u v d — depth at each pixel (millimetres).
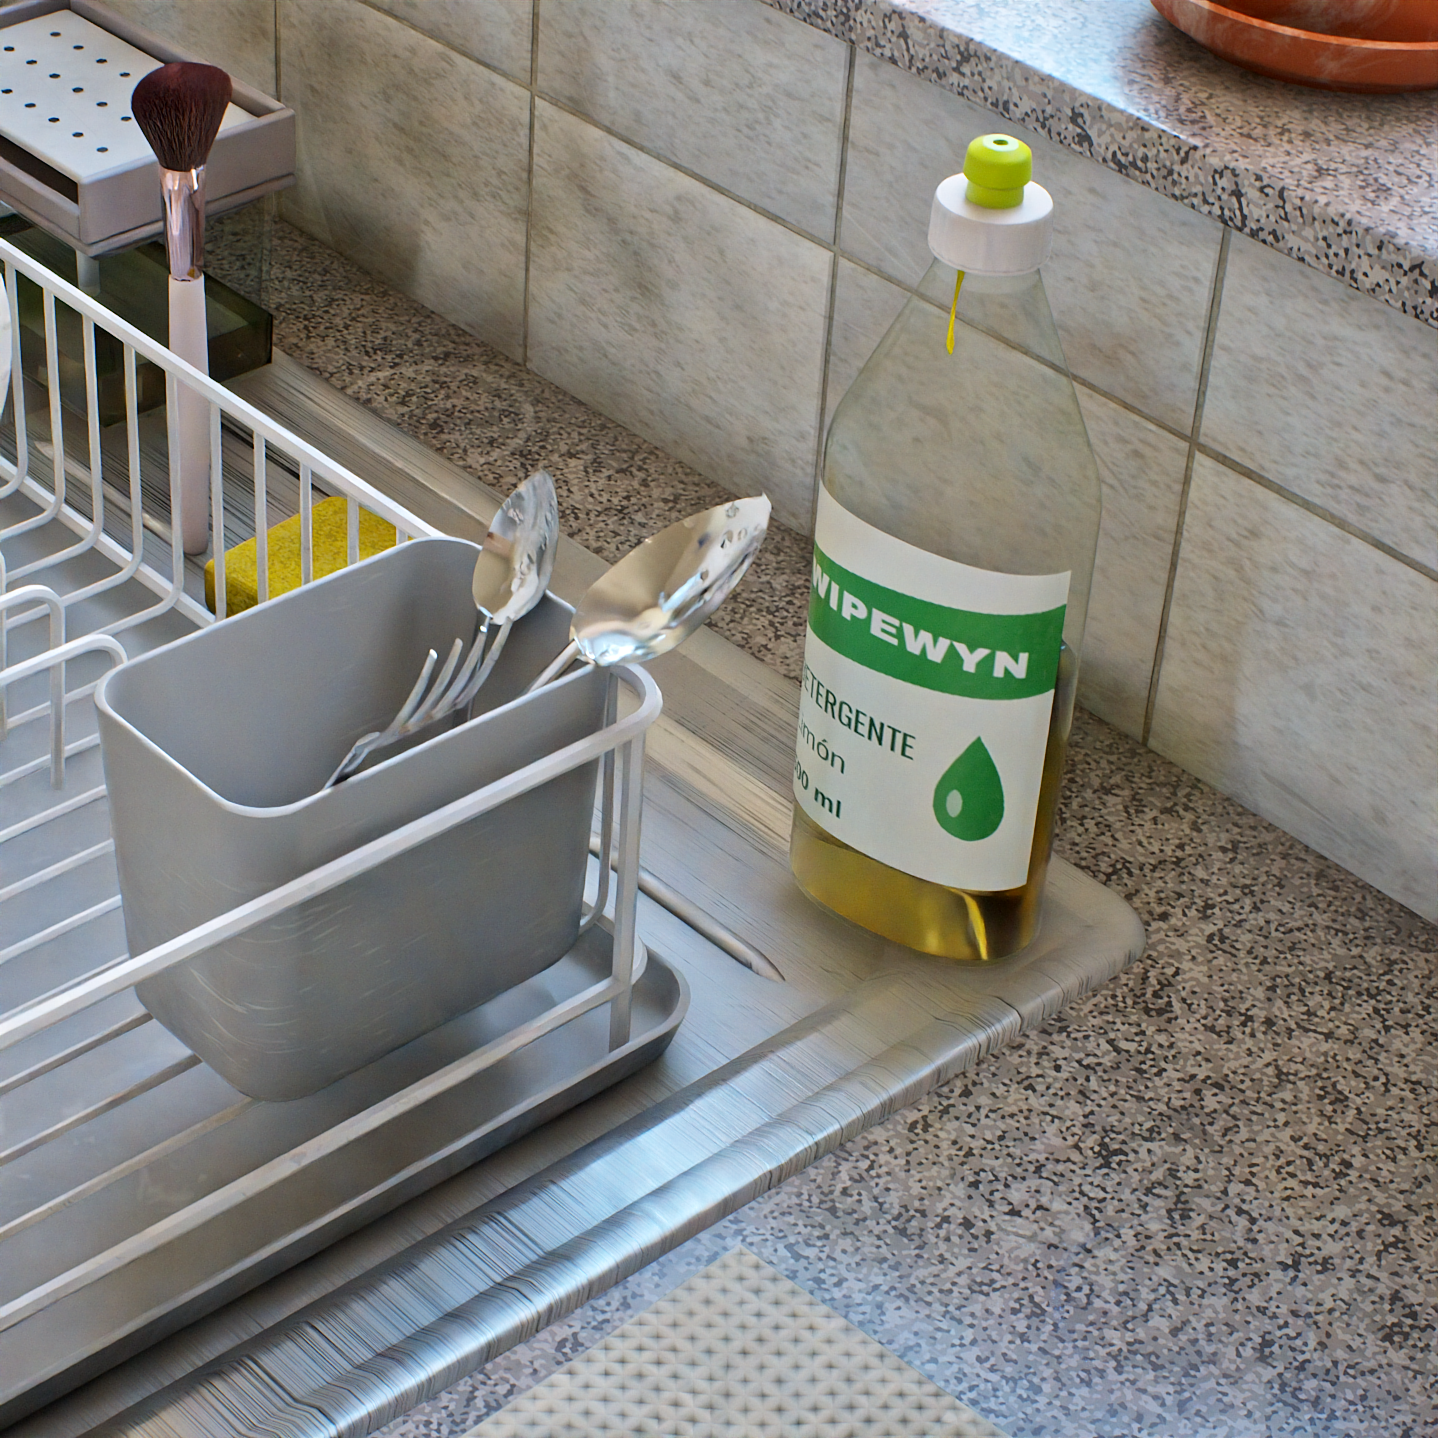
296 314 1217
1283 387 926
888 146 1010
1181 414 960
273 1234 827
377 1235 837
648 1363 790
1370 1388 807
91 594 1010
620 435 1159
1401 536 914
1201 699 999
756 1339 799
